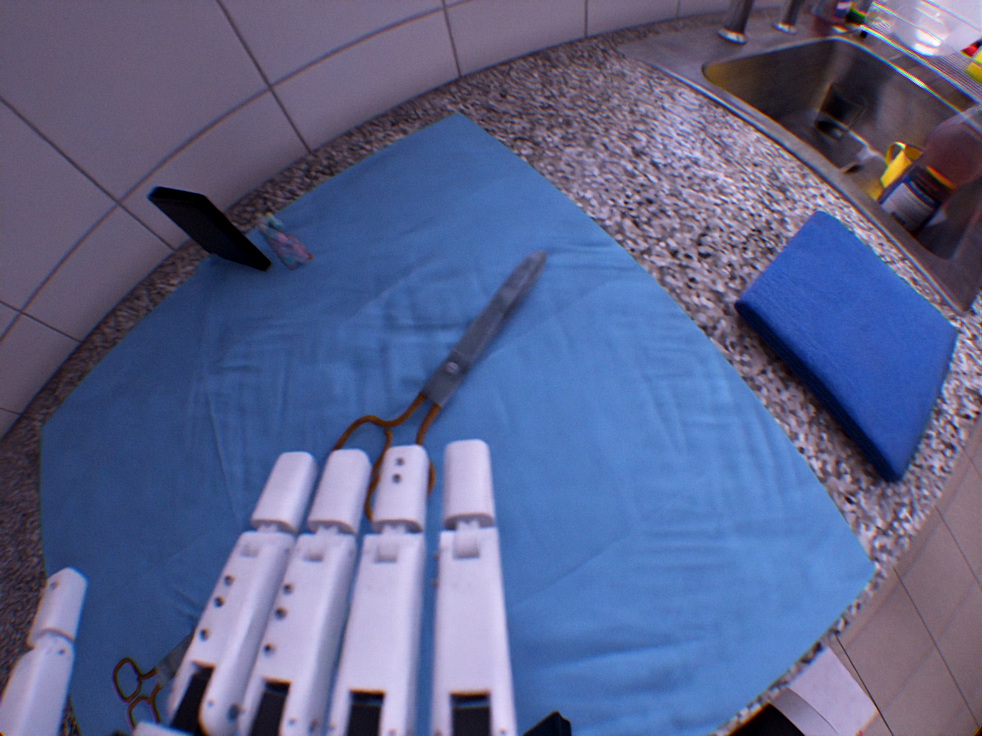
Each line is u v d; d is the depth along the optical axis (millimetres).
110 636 173
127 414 252
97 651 167
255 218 318
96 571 196
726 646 138
